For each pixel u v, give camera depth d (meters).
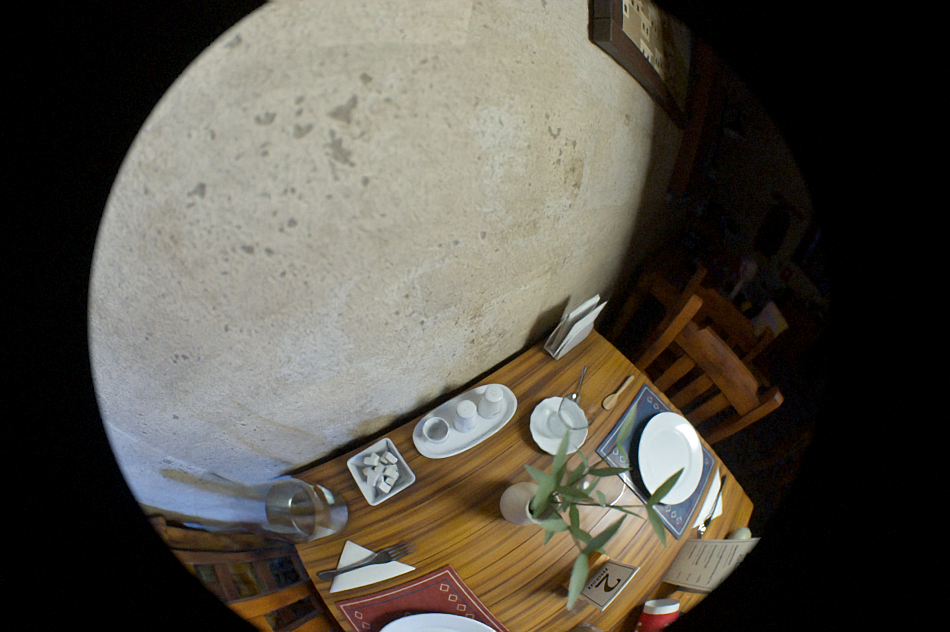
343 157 0.113
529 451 0.342
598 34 0.086
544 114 0.160
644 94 0.185
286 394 0.207
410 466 0.327
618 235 0.463
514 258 0.287
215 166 0.063
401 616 0.135
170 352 0.090
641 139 0.262
